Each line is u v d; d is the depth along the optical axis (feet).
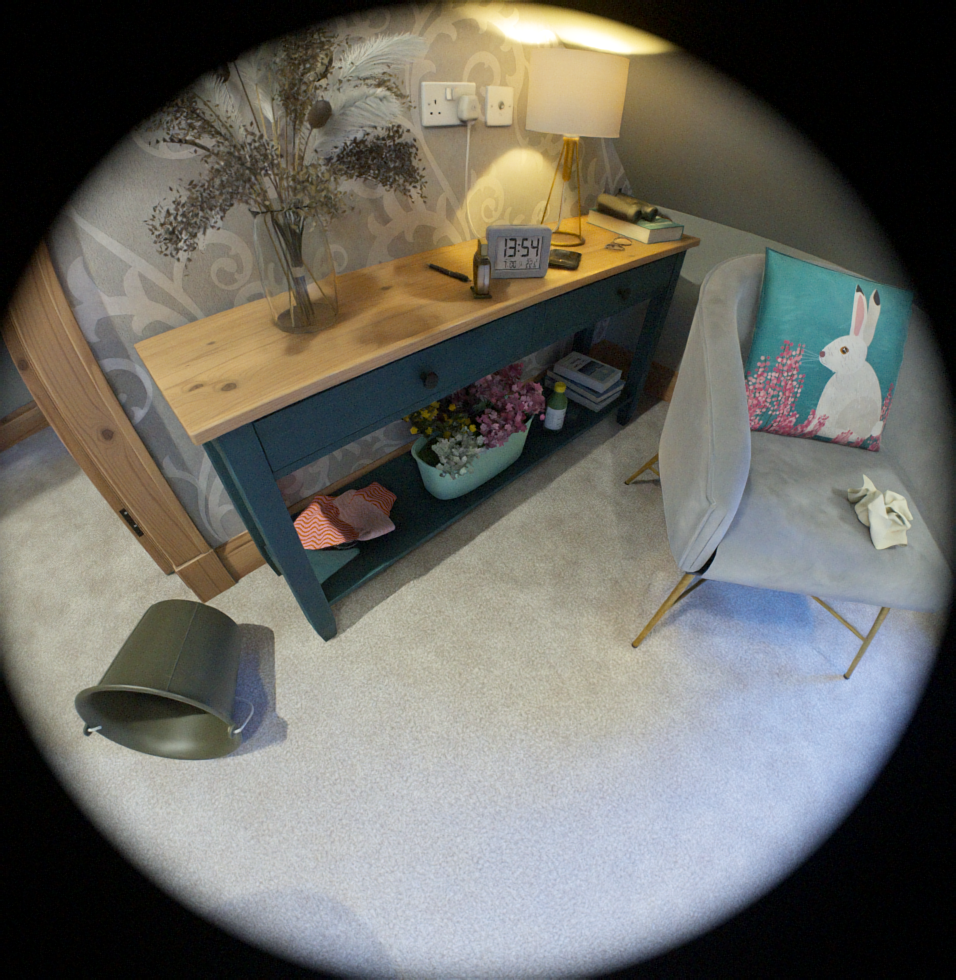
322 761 2.824
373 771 2.795
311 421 2.169
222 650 2.734
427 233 3.260
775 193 3.320
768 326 2.697
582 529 4.286
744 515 2.475
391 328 2.315
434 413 3.298
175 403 1.827
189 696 2.309
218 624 2.827
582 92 2.526
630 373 4.974
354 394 2.263
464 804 2.669
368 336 2.249
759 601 3.724
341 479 4.093
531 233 2.657
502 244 2.702
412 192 2.971
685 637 3.496
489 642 3.461
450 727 3.011
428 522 3.678
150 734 2.704
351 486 3.961
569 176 3.182
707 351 2.363
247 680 3.191
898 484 2.681
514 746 2.926
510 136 3.217
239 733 2.525
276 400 1.871
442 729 3.000
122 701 2.638
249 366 2.038
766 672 3.265
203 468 3.060
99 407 2.287
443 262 3.072
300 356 2.101
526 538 4.196
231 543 3.576
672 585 3.847
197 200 1.450
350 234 2.851
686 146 3.454
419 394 2.598
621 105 2.683
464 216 3.395
